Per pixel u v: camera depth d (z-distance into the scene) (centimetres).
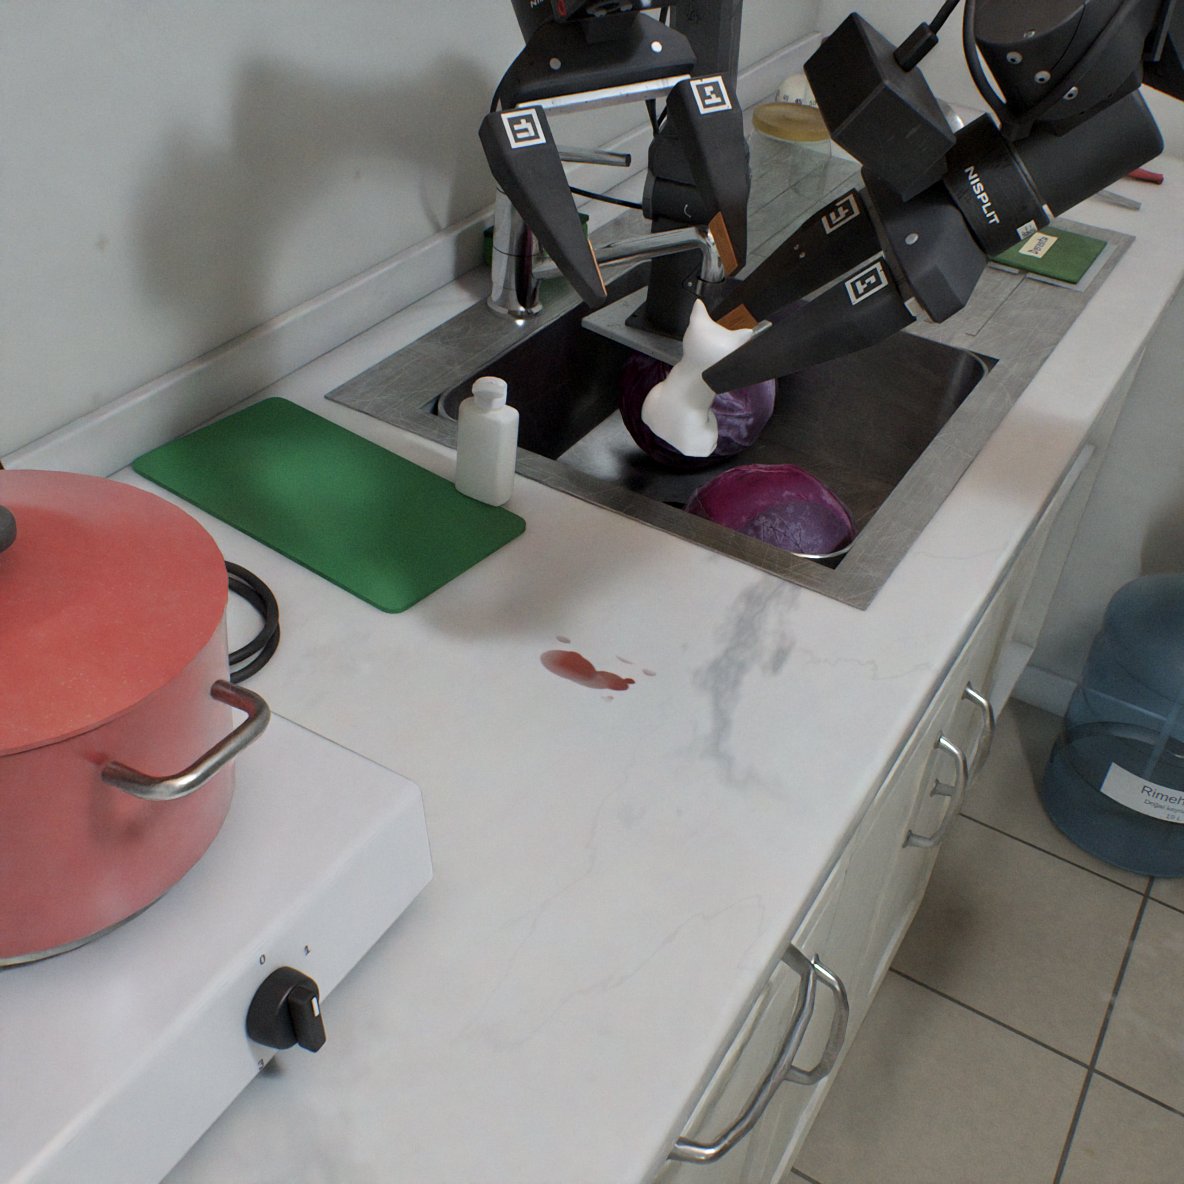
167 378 107.6
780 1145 135.6
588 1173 64.9
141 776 55.5
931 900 200.6
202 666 59.9
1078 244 158.2
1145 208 171.7
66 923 60.1
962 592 104.3
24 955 61.7
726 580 102.6
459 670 91.6
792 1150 149.9
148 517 65.0
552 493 109.5
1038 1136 172.8
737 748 88.4
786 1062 83.5
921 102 61.0
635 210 155.7
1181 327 197.7
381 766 73.2
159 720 58.0
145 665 57.3
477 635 94.7
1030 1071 180.0
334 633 93.4
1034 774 223.8
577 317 136.9
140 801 59.2
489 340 128.0
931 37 61.8
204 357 110.7
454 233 134.7
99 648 57.2
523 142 71.4
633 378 139.0
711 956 75.3
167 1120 60.5
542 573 101.0
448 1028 70.2
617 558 103.4
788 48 193.7
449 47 126.0
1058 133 62.6
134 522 64.2
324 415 115.3
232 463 107.5
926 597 103.4
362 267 126.3
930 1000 186.9
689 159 75.8
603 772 85.5
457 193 135.6
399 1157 64.7
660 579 101.8
